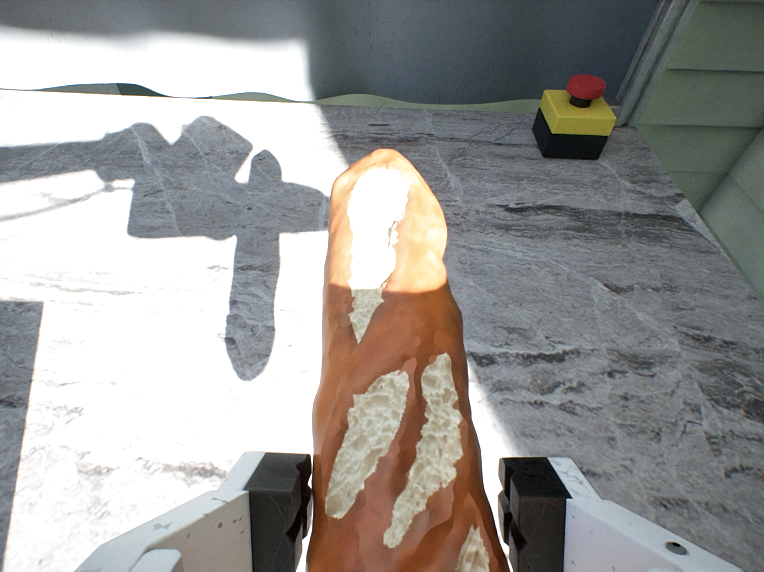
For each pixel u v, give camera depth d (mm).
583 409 315
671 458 293
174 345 342
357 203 132
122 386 317
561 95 527
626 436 303
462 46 563
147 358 333
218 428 298
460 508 81
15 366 326
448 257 415
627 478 284
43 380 319
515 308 375
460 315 114
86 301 368
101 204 453
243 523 81
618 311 376
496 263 411
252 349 341
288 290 382
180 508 76
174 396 313
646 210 470
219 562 77
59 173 486
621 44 567
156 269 394
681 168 1031
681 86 895
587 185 498
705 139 981
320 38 562
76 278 385
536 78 613
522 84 617
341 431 92
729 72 875
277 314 364
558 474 86
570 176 509
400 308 107
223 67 596
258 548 84
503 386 325
